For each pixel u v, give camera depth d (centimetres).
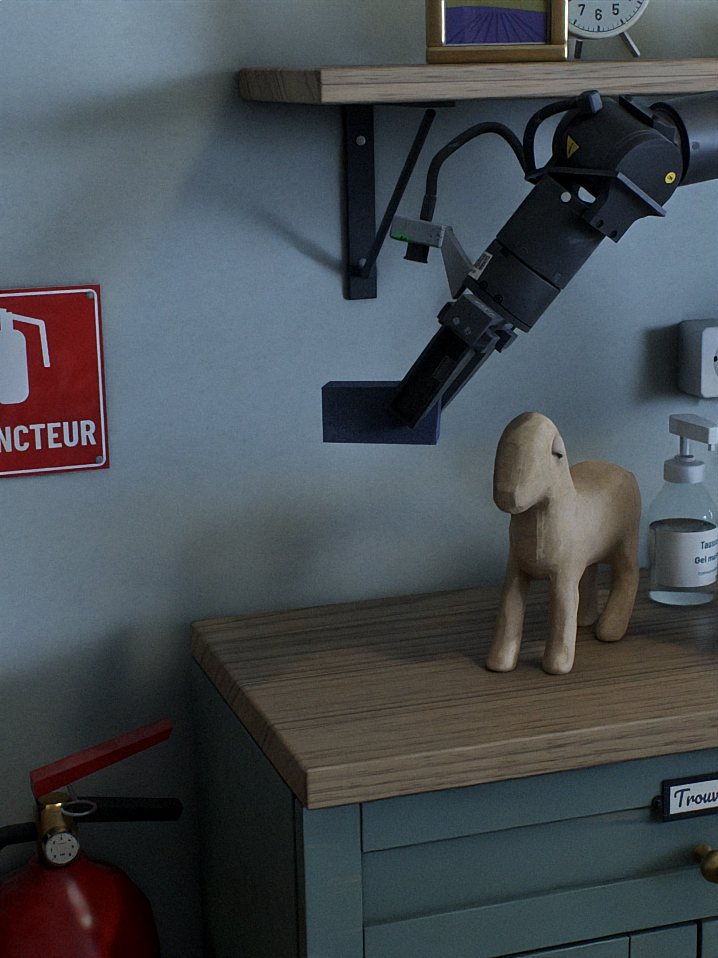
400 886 120.6
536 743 119.0
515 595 131.2
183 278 142.6
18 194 137.1
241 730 130.2
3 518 142.2
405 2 143.5
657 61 128.0
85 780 149.3
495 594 150.1
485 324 112.2
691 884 127.4
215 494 147.5
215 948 146.8
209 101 140.2
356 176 144.7
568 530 129.0
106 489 144.4
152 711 149.9
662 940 127.6
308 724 121.7
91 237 139.6
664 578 144.8
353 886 118.6
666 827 126.4
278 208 143.8
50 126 136.7
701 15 151.9
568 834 123.9
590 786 122.9
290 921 121.3
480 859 122.1
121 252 140.6
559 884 124.6
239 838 134.2
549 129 149.8
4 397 139.7
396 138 145.7
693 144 115.9
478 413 153.4
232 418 146.5
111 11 136.3
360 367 149.1
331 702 125.7
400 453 151.9
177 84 139.1
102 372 141.7
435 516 154.3
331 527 151.4
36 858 138.0
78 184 138.3
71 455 142.4
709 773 125.6
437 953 121.9
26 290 138.4
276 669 132.7
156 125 139.3
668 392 158.9
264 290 145.0
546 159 150.3
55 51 135.6
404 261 148.3
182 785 152.3
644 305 156.3
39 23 134.8
